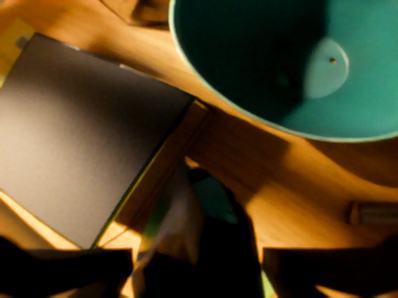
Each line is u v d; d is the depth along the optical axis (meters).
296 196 0.258
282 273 0.075
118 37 0.283
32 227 0.334
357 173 0.246
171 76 0.274
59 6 0.297
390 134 0.129
